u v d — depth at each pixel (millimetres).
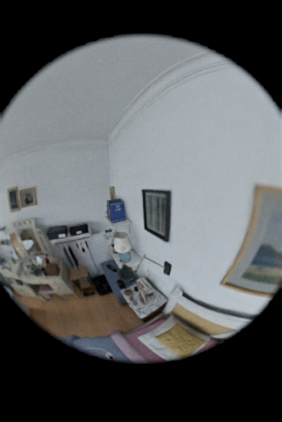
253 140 120
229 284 190
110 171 1415
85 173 1252
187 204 442
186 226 459
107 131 1020
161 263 671
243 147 170
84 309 591
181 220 484
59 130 625
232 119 158
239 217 228
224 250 275
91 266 1379
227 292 184
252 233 159
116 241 802
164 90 348
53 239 830
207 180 338
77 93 271
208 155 308
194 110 278
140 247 937
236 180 229
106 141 1316
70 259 1029
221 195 293
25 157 541
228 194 266
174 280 551
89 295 940
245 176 193
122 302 862
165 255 622
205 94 185
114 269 1309
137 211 869
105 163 1420
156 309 523
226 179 265
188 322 273
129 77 255
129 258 881
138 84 332
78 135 911
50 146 802
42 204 865
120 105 567
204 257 363
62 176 1038
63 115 436
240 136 163
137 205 853
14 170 421
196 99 237
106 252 1568
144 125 601
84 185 1267
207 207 353
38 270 529
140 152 701
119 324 470
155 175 606
